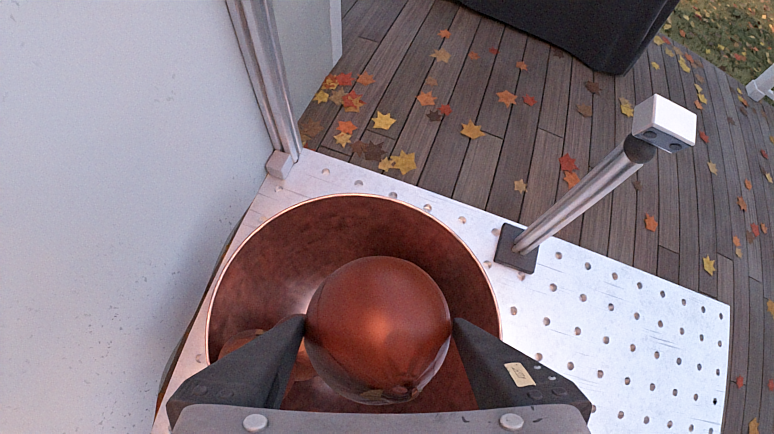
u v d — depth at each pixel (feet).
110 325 0.885
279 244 1.296
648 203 5.067
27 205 0.519
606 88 5.960
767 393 3.993
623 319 1.578
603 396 1.425
